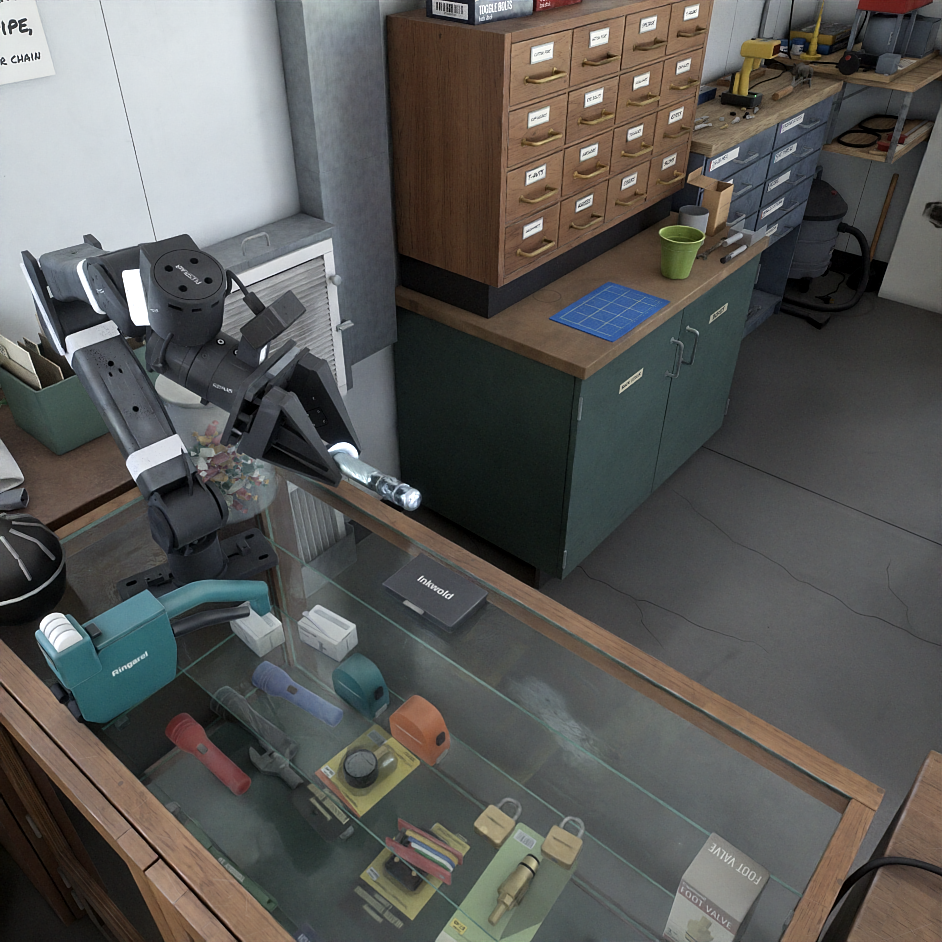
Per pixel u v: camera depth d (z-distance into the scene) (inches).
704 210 91.74
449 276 78.99
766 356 132.07
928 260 141.31
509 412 80.53
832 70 120.43
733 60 123.42
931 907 28.94
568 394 74.42
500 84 65.18
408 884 50.65
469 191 72.30
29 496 46.71
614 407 80.52
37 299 37.20
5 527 37.65
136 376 38.26
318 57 62.68
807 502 103.16
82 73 52.95
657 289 83.66
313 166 67.26
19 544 37.58
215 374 28.79
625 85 78.70
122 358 38.06
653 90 83.07
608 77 76.08
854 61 117.55
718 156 98.87
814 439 113.94
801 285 149.70
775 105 108.99
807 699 79.61
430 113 71.03
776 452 111.51
